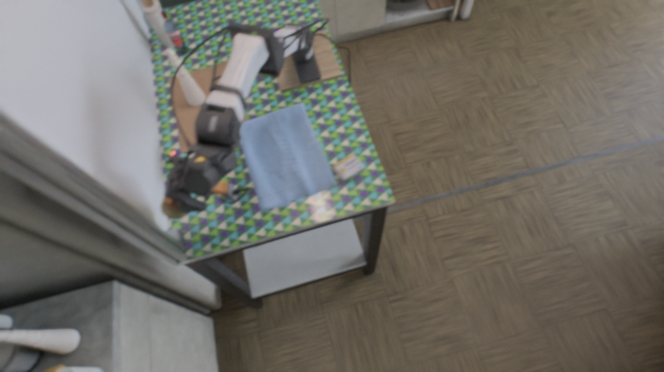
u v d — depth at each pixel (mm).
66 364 903
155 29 1243
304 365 1652
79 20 853
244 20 1346
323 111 1161
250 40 807
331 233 1650
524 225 1863
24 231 753
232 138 740
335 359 1656
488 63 2299
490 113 2147
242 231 1012
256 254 1629
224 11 1371
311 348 1680
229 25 814
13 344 856
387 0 2292
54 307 961
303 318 1735
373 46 2406
